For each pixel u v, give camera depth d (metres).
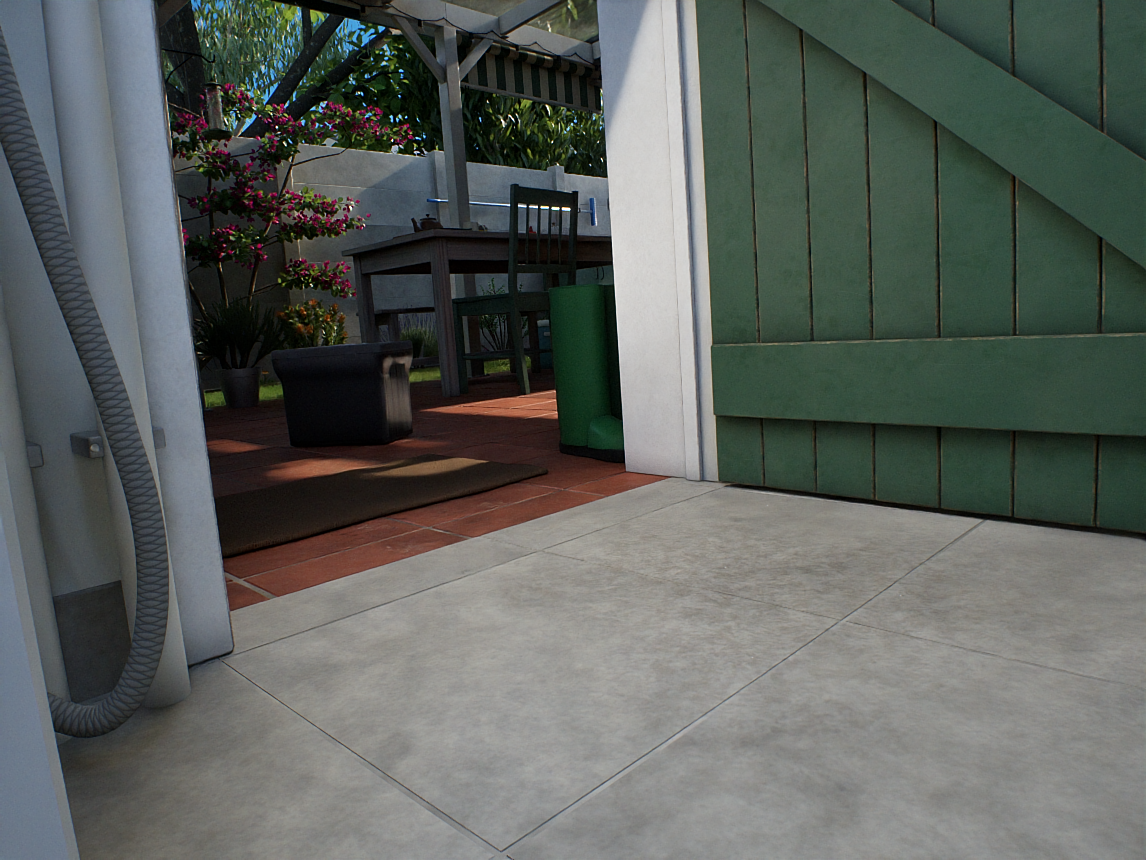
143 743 0.596
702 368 1.378
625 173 1.435
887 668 0.638
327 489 1.545
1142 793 0.450
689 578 0.895
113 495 0.631
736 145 1.233
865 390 1.114
